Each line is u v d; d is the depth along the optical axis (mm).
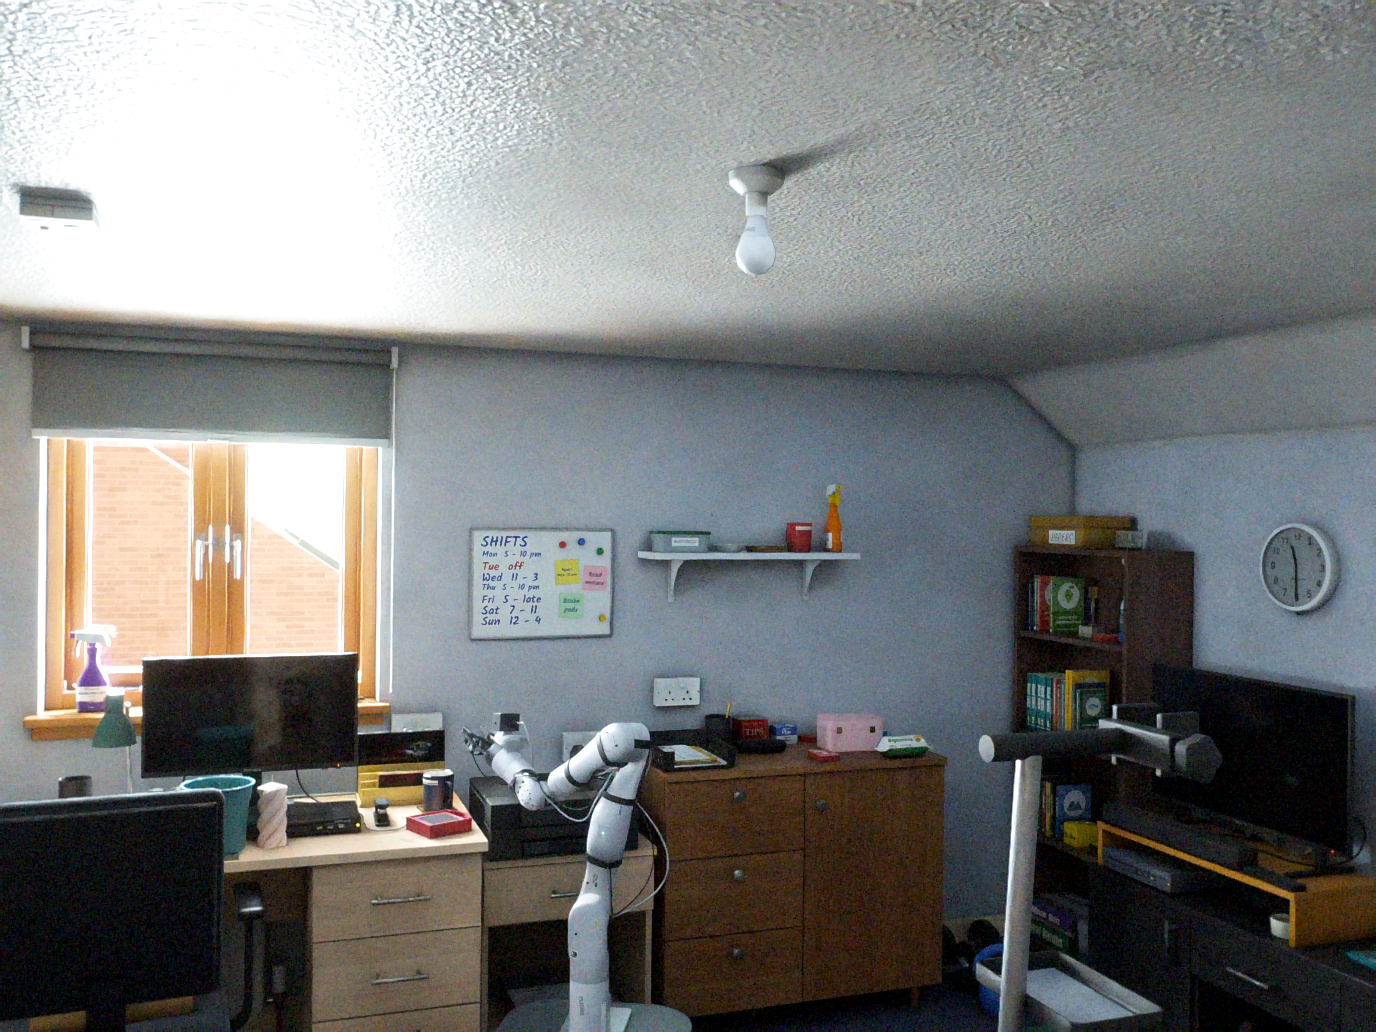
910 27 1235
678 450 3880
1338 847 3055
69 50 1323
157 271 2549
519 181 1825
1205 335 3258
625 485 3821
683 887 3473
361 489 3668
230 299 2878
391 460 3578
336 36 1276
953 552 4224
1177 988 3305
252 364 3434
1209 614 3761
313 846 2888
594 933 2797
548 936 3733
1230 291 2631
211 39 1288
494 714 3107
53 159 1738
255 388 3433
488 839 3284
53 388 3261
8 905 2288
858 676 4103
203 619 3531
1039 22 1218
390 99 1469
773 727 3945
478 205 1970
